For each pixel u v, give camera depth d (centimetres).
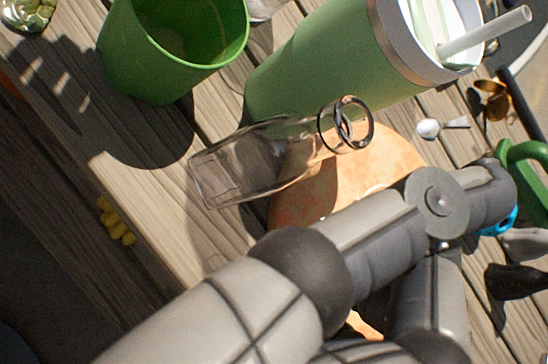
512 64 214.0
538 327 62.3
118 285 84.9
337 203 40.5
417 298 9.0
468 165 11.2
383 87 29.3
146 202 33.7
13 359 89.3
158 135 35.2
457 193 9.7
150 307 87.6
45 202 80.3
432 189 9.4
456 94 60.9
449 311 8.6
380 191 9.5
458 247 11.1
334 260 7.9
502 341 56.8
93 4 34.1
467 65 26.6
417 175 9.5
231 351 6.2
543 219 61.2
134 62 29.2
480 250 57.6
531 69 259.3
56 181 82.0
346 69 29.5
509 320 58.5
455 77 27.7
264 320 6.6
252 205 39.7
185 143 36.4
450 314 8.5
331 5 30.3
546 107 261.6
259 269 7.5
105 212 85.8
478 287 55.9
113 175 32.7
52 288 99.7
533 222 61.4
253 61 42.7
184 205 35.4
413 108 54.8
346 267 8.0
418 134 54.5
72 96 32.0
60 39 32.2
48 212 80.3
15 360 89.5
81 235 82.8
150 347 6.3
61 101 31.5
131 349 6.4
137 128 34.3
